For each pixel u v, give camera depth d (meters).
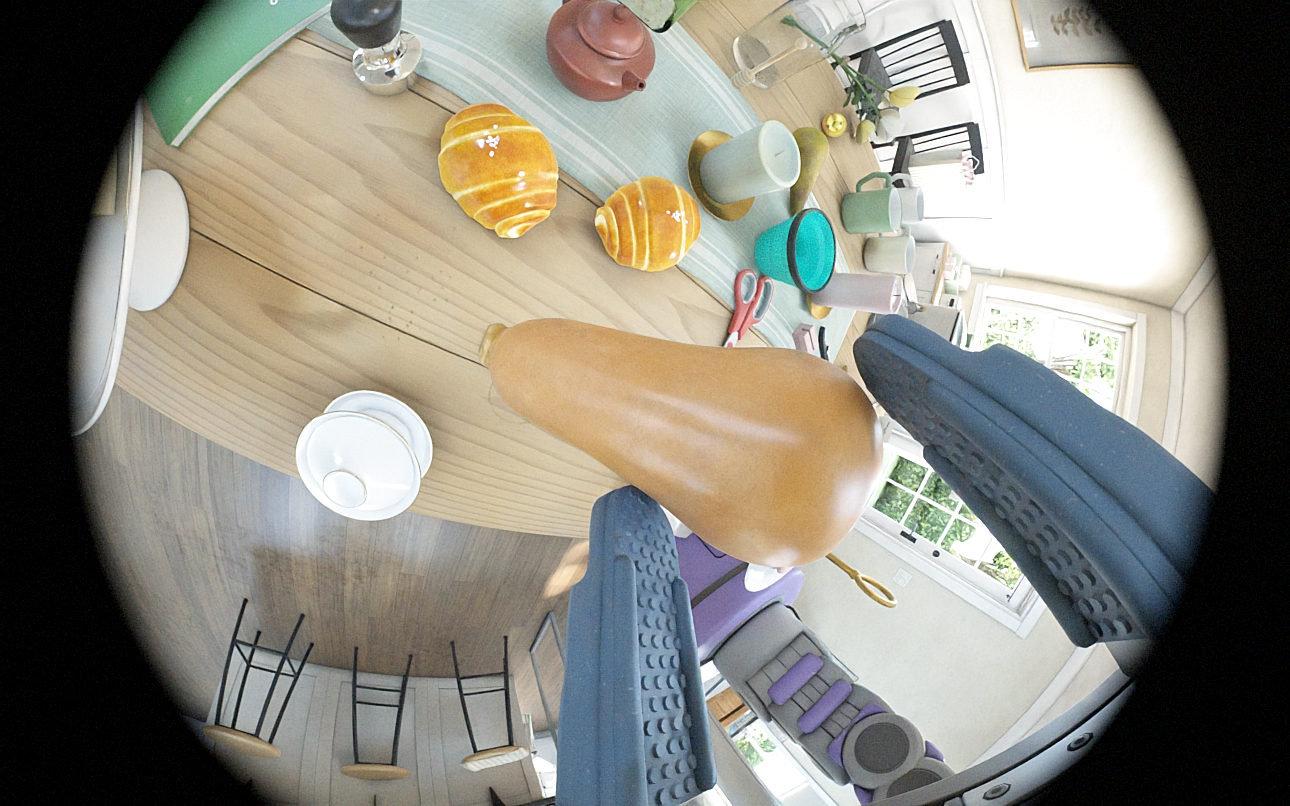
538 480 0.299
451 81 0.149
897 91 0.273
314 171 0.121
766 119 0.303
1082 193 0.540
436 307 0.206
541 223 0.228
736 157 0.229
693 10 0.208
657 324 0.316
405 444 0.168
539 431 0.284
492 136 0.150
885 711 0.161
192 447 0.353
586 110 0.209
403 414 0.199
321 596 0.695
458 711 0.969
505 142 0.155
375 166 0.147
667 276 0.304
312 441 0.133
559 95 0.194
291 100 0.086
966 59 0.550
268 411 0.144
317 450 0.134
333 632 0.732
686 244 0.257
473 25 0.134
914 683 1.011
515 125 0.158
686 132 0.260
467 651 1.158
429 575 0.956
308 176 0.120
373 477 0.153
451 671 1.138
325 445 0.135
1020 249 1.192
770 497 0.052
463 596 1.065
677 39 0.215
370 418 0.151
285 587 0.596
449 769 0.616
